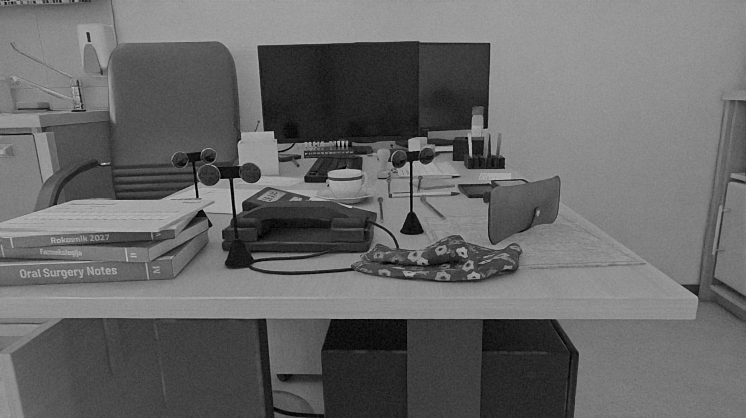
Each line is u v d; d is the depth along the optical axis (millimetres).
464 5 2030
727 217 2053
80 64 2166
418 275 549
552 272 568
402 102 1726
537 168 2173
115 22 2122
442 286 535
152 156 1918
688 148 2118
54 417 660
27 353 614
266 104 1737
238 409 626
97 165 1853
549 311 504
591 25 2022
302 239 665
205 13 2093
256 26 2095
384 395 697
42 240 561
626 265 584
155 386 928
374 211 881
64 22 2126
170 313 529
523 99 2106
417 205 919
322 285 546
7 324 1876
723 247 2081
